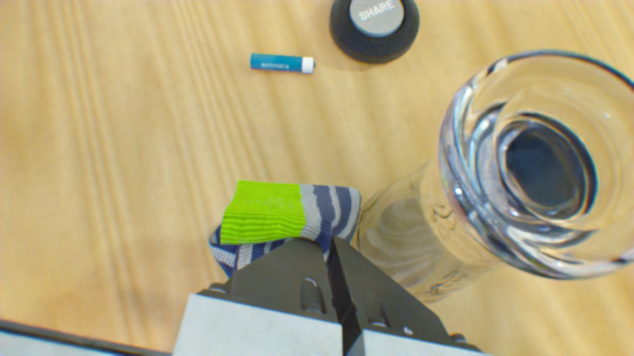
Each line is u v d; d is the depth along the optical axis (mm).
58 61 297
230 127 287
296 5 312
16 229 267
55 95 291
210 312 111
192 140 284
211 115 289
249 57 301
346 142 286
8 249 264
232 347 106
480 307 260
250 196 201
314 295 138
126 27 305
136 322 254
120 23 306
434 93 296
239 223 168
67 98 290
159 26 306
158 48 301
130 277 261
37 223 268
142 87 293
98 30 304
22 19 306
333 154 283
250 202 189
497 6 315
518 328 257
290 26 308
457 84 298
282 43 304
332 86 296
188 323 107
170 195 274
